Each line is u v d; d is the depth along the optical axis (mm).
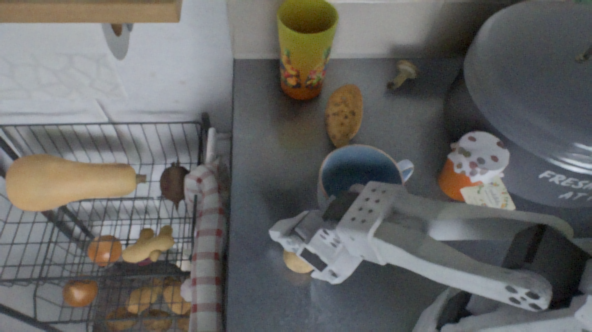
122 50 452
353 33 623
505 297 218
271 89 613
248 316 431
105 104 741
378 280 458
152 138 834
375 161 475
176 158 900
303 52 519
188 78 696
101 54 419
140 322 1282
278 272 458
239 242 476
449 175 495
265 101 599
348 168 496
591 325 192
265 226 489
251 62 643
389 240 263
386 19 604
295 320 431
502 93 461
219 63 671
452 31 629
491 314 259
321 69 559
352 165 492
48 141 825
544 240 212
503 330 243
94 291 917
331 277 380
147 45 633
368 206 288
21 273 886
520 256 213
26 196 680
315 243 321
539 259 207
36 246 946
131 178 743
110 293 1327
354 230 277
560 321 203
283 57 549
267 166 536
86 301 905
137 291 1163
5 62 421
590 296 193
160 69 676
